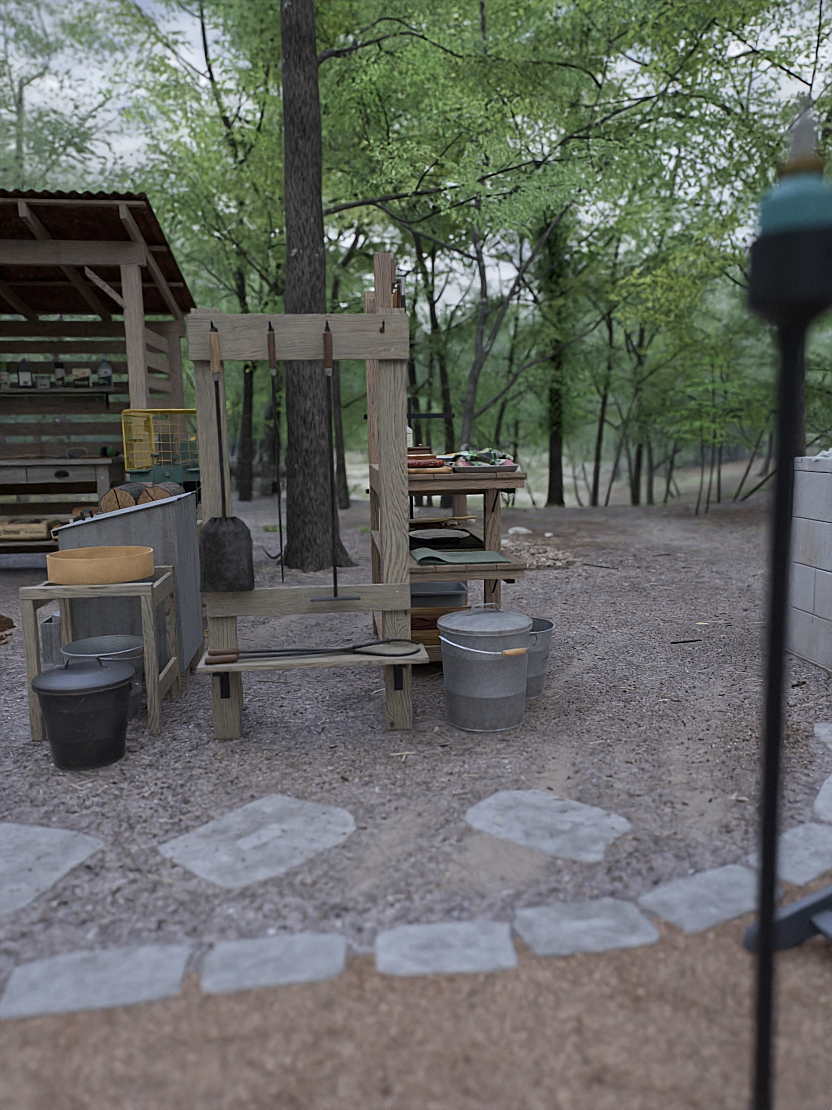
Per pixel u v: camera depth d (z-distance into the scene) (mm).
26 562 7028
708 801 2316
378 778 2499
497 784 2443
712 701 3145
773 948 1017
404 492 2788
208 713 3115
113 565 2866
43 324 6550
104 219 5253
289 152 6146
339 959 1640
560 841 2091
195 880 1953
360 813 2273
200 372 2674
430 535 3884
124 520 3245
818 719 2940
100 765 2626
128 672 2666
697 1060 1382
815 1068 1366
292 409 6311
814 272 870
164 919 1801
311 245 6188
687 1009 1499
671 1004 1511
